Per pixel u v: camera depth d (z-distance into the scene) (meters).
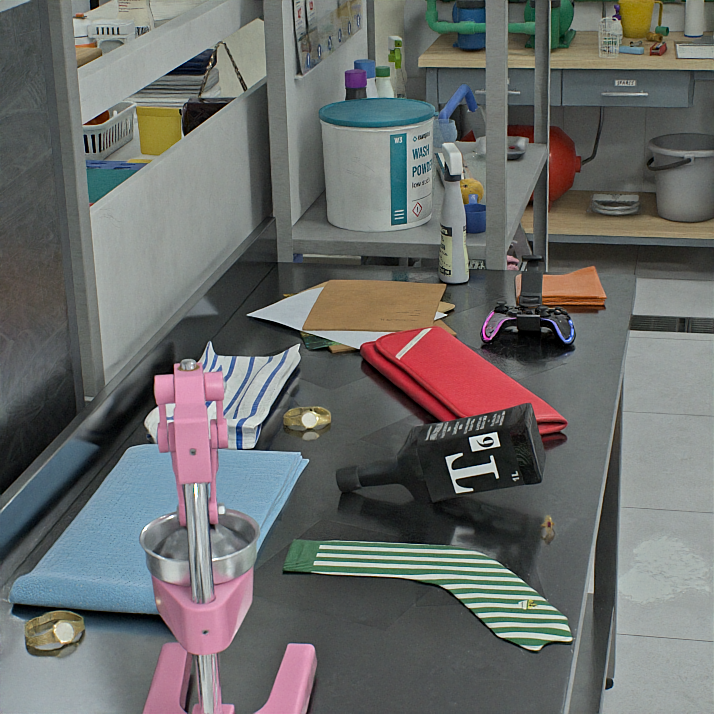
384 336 2.626
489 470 2.077
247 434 2.306
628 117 6.004
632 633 3.458
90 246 2.368
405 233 3.193
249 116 3.162
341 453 2.285
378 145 3.141
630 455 4.312
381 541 2.030
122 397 2.325
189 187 2.815
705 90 5.912
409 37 6.070
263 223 3.069
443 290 2.932
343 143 3.162
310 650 1.729
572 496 2.135
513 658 1.763
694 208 5.642
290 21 3.159
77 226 2.330
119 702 1.704
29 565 1.997
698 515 3.970
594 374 2.540
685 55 5.391
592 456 2.251
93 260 2.382
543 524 2.040
